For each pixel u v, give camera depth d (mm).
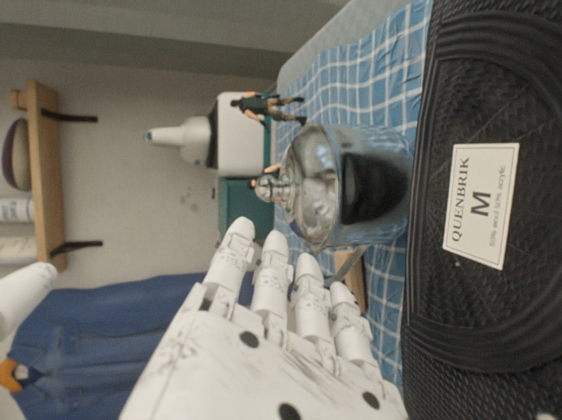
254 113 442
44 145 812
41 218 798
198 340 78
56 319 905
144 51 715
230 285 115
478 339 131
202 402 62
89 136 938
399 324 269
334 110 376
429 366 163
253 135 644
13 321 90
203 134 642
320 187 199
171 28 580
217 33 604
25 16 514
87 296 929
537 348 108
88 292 932
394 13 263
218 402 64
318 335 118
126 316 954
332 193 198
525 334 112
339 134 209
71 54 764
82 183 948
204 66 854
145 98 968
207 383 66
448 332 147
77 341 931
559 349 101
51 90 857
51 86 895
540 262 108
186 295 1006
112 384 980
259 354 85
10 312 89
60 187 919
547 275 106
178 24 583
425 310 163
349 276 309
